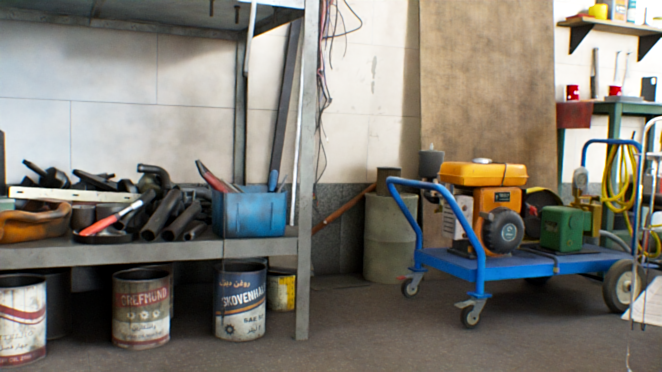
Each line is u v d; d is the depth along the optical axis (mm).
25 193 1798
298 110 2498
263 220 1773
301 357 1699
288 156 2565
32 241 1609
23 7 2051
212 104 2418
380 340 1861
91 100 2241
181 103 2370
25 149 2170
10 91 2135
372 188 2698
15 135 2154
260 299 1840
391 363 1678
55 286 1771
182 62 2357
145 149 2333
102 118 2262
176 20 2203
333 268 2689
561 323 2095
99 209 1812
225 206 1728
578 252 2344
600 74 3212
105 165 2281
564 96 3129
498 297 2406
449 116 2698
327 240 2665
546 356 1772
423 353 1763
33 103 2167
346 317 2080
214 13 2042
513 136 2837
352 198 2694
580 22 2959
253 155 2504
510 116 2833
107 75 2255
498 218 2088
